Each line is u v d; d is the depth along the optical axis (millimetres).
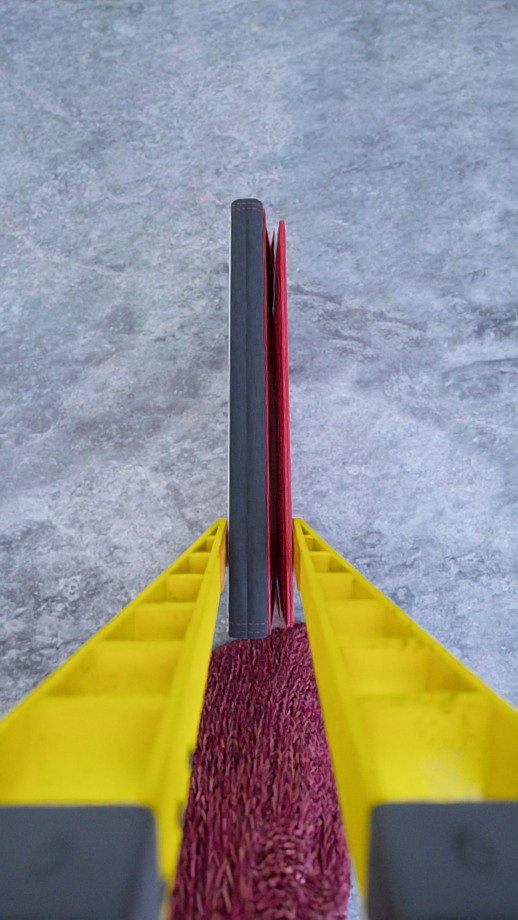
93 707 70
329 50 305
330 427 253
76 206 289
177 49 311
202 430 256
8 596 241
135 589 240
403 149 287
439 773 72
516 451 246
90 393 263
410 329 263
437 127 290
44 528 248
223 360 264
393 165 285
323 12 312
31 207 290
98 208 288
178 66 308
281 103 298
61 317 273
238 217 175
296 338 264
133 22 317
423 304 266
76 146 298
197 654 89
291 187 285
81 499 250
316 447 251
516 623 229
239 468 154
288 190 285
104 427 258
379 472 247
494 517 240
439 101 294
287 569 153
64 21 320
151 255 279
